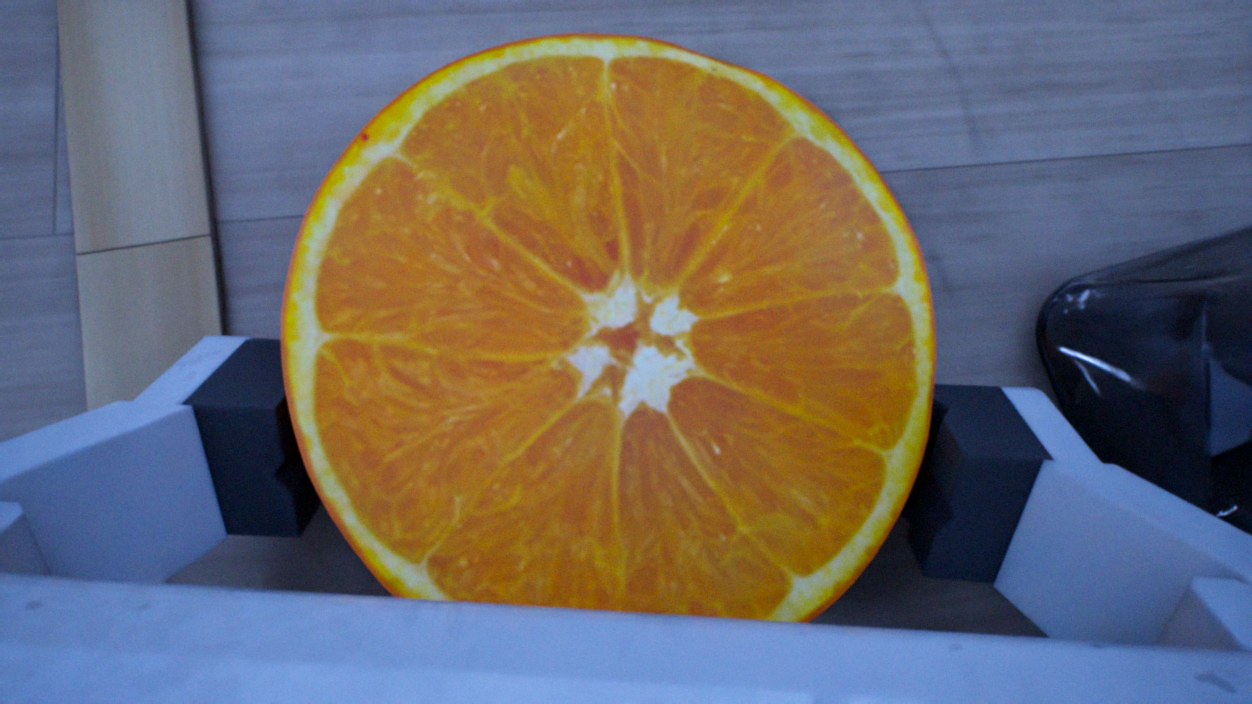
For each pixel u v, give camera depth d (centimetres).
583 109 8.7
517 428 7.9
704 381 8.2
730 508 8.0
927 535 8.7
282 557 10.3
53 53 11.4
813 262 8.7
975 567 8.6
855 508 8.2
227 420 7.9
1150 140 13.3
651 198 8.6
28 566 6.2
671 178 8.7
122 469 7.3
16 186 10.9
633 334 8.2
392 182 8.2
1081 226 12.8
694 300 8.4
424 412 7.8
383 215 8.1
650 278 8.4
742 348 8.4
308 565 10.3
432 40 12.1
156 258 10.7
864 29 13.1
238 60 11.7
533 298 8.2
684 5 12.8
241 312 10.9
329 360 7.8
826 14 13.1
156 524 7.8
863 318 8.7
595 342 8.2
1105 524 7.3
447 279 8.1
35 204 10.9
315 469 7.5
